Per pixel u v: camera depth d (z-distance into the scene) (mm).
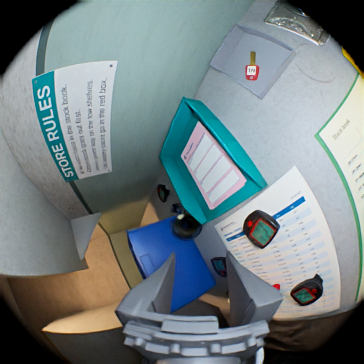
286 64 77
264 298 51
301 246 126
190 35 119
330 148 74
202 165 266
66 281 623
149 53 134
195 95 238
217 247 292
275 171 153
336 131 61
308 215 118
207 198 276
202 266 336
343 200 71
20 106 60
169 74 188
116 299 746
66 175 264
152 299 63
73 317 375
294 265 133
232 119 189
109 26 59
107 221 708
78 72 101
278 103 119
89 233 486
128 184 474
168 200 462
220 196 243
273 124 136
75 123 176
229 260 109
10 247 58
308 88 75
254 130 163
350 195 60
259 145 164
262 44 84
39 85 66
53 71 68
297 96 93
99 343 223
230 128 197
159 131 319
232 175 210
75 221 478
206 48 151
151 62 152
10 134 72
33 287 358
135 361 211
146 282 79
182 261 327
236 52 123
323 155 89
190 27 102
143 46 118
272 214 166
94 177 342
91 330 270
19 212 118
